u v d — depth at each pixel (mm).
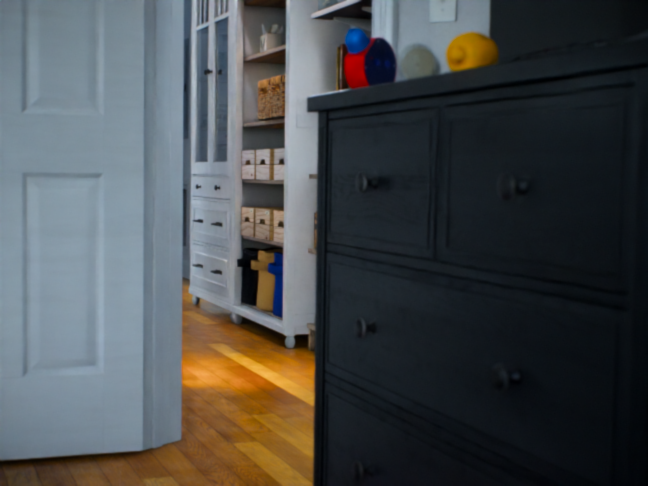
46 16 2899
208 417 3540
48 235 2938
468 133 1561
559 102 1344
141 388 3048
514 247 1446
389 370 1825
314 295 5002
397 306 1793
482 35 1657
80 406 2995
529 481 1420
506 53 2010
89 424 3007
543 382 1384
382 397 1853
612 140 1244
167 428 3189
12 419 2937
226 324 5731
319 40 4928
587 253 1292
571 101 1320
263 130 5741
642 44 1163
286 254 4935
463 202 1577
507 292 1465
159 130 3083
